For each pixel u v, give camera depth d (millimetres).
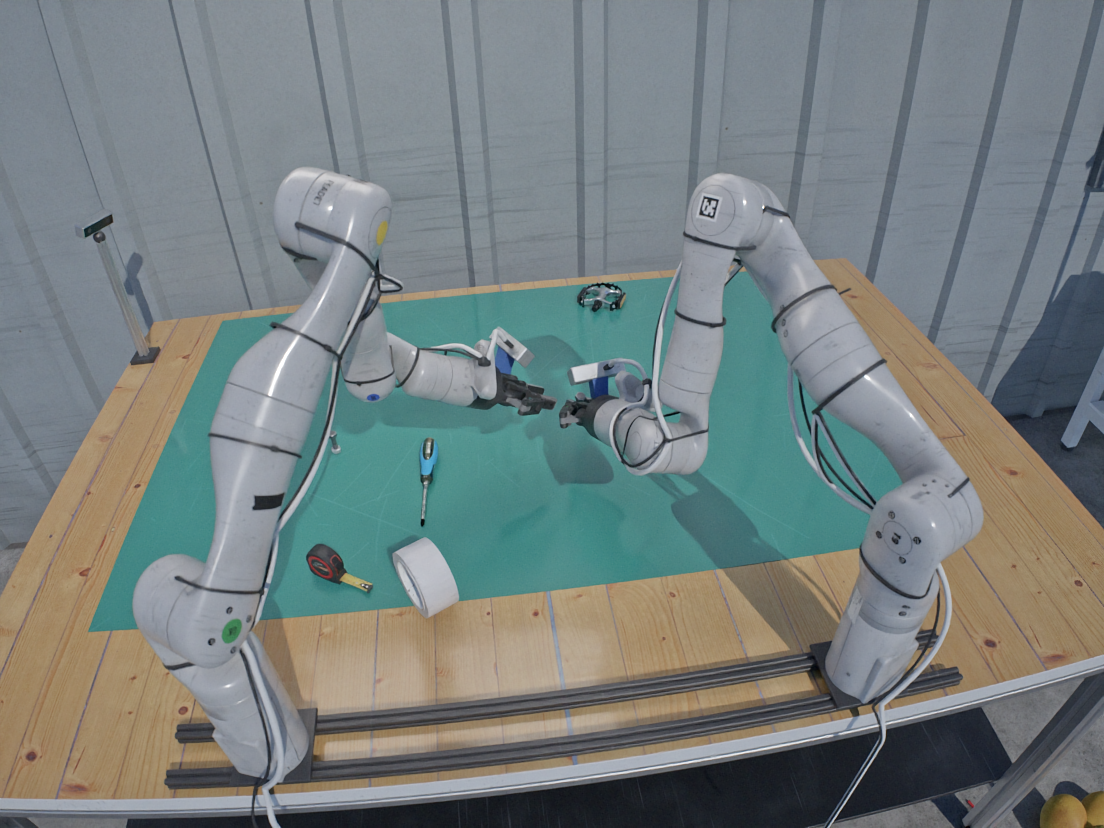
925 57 1725
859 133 1865
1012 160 1970
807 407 1410
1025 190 2039
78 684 951
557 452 1332
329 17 1494
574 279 1884
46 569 1129
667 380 914
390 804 894
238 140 1648
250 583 671
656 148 1821
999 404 2597
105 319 1865
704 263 842
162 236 1757
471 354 1056
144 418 1469
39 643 1006
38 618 1045
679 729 867
